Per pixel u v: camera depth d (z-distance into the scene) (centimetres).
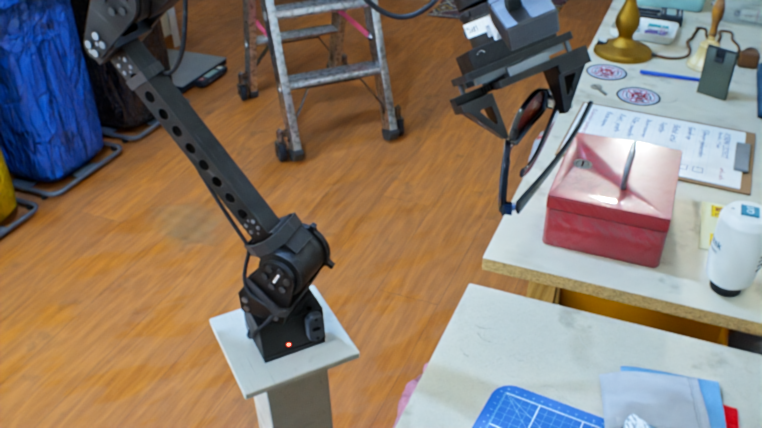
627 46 160.4
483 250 229.6
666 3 188.5
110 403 179.3
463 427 78.3
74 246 232.9
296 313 102.6
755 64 156.0
